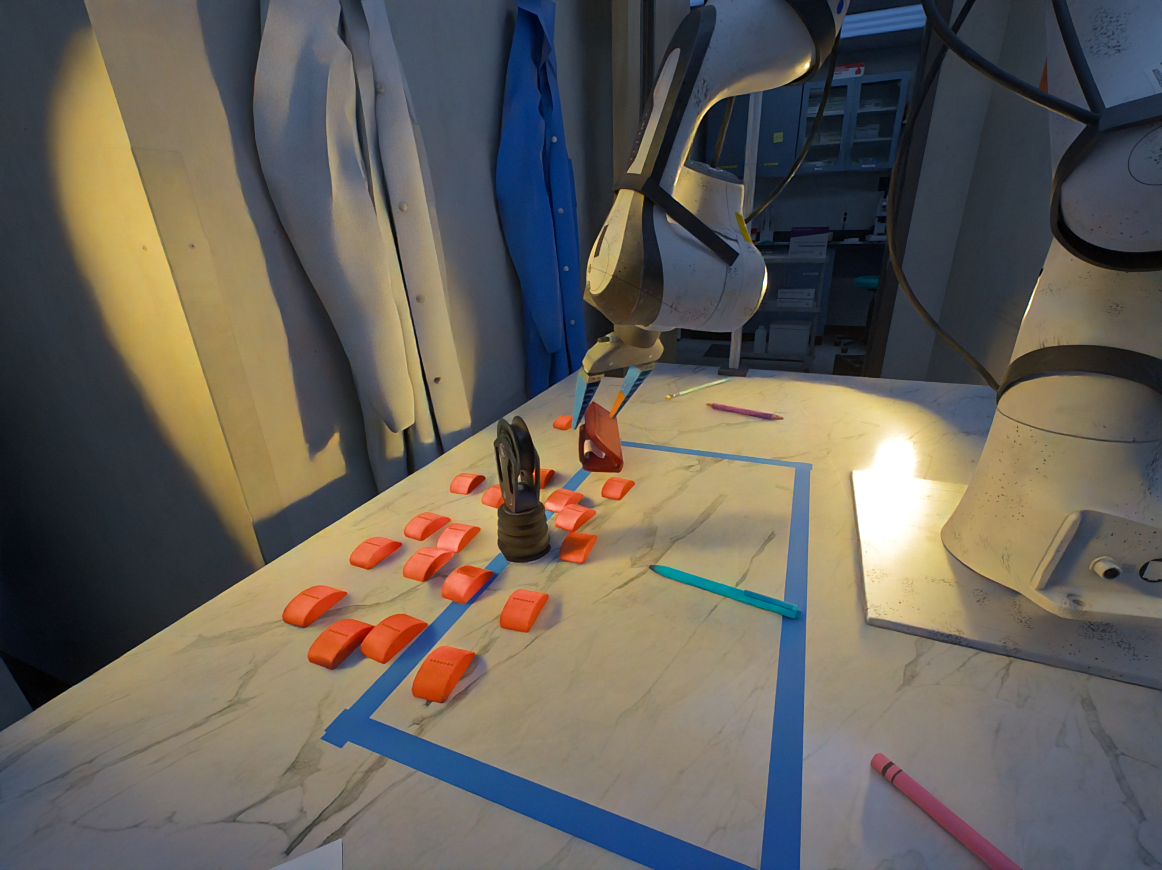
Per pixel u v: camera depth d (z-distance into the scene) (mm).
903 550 516
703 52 416
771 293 4914
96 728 364
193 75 602
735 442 799
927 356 2192
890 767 313
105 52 527
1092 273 421
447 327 891
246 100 660
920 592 458
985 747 333
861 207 4929
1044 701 363
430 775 326
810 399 978
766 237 5256
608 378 1149
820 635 426
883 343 2224
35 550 1071
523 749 340
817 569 506
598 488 673
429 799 312
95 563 985
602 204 1791
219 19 620
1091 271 422
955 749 332
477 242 1150
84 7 510
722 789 313
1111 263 392
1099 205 323
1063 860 274
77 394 783
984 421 851
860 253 5028
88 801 317
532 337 1336
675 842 287
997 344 1462
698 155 5075
